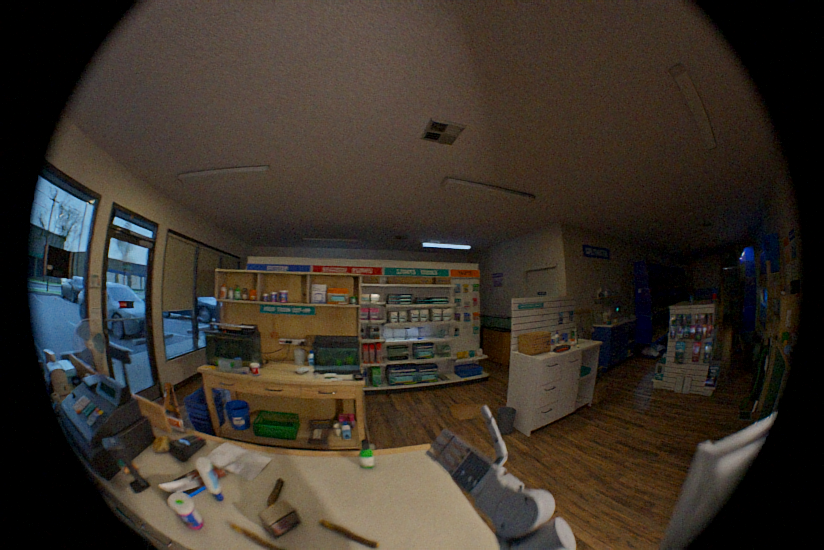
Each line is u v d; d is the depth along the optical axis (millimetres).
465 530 359
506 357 4650
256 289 2072
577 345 2220
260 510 329
